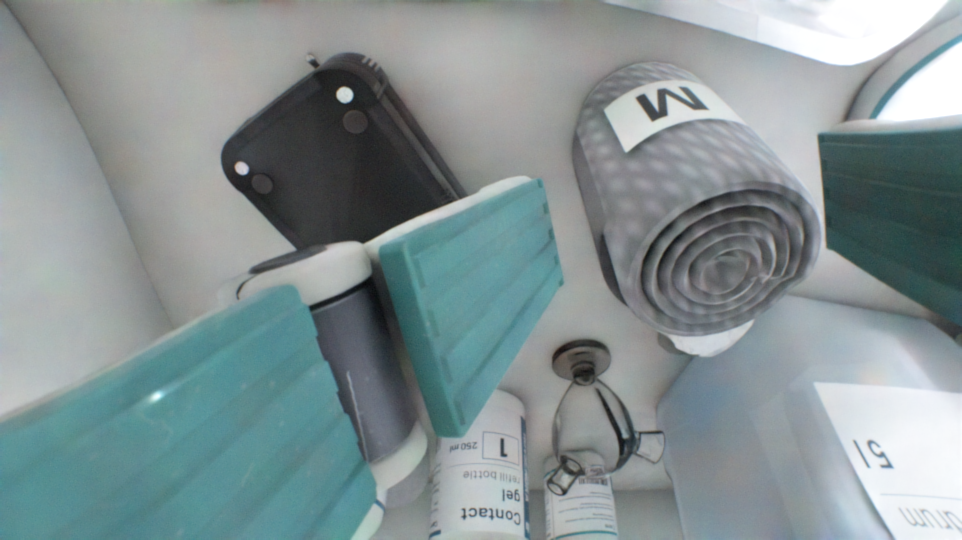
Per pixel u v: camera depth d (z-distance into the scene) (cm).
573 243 20.4
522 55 14.7
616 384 28.2
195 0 12.8
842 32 11.7
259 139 13.9
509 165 17.8
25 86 13.4
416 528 36.4
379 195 15.5
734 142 9.7
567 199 18.8
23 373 14.4
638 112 11.9
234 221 19.6
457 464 24.6
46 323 15.2
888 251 5.6
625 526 38.6
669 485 41.2
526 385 28.2
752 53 14.0
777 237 10.0
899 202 5.0
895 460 14.8
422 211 16.0
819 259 20.8
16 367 14.1
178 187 18.1
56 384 15.8
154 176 17.7
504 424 26.5
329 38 14.1
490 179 18.2
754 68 14.4
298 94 12.9
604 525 29.7
